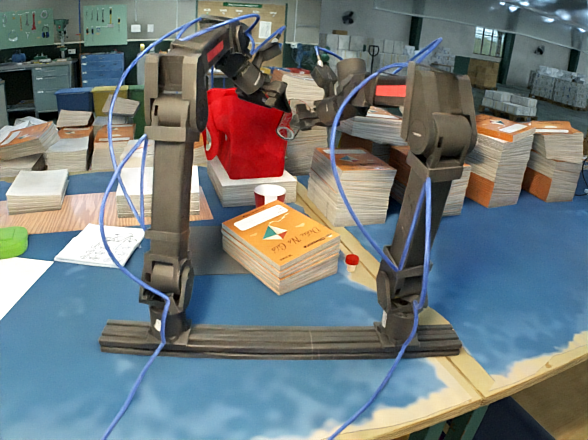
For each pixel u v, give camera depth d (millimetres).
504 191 1436
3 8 5597
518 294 931
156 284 657
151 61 586
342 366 703
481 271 1025
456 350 731
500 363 715
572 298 918
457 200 1333
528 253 1130
